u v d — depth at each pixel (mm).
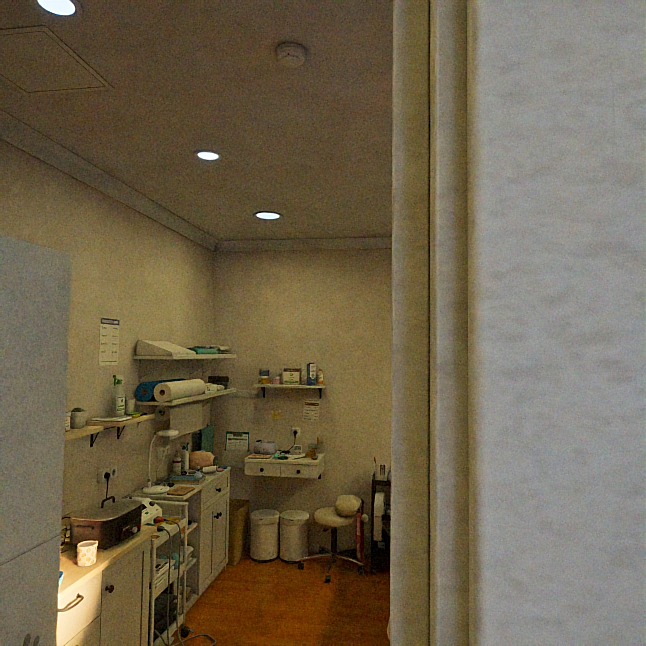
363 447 4582
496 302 117
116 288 3260
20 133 2403
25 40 1733
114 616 2443
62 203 2747
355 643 3158
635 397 111
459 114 133
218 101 2146
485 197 119
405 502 156
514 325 116
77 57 1829
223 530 4101
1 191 2333
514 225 117
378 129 2397
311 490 4633
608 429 112
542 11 119
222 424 4799
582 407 113
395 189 162
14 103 2184
